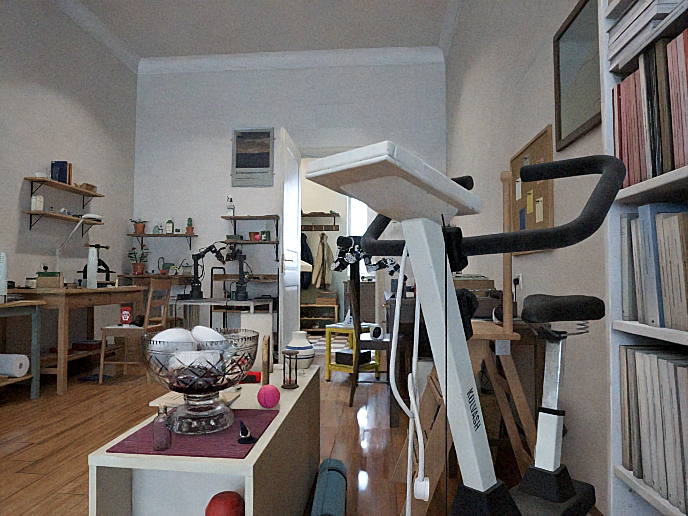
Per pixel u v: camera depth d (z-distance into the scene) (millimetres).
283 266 4237
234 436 1108
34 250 3804
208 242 5281
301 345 1939
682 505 693
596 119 1520
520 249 666
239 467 950
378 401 3183
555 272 1940
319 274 6952
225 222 5273
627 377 863
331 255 7018
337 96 5221
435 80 5133
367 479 1945
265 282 5206
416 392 852
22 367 3083
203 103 5352
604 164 710
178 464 966
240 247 5246
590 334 1614
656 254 770
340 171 580
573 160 761
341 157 578
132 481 1133
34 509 1658
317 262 6967
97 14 4433
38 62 3830
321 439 2429
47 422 2662
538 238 641
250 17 4506
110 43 4838
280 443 1217
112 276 4945
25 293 3345
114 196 4981
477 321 1944
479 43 3388
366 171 569
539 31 2117
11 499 1729
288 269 4521
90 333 4413
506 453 2234
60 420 2703
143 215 5360
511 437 1856
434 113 5120
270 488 1098
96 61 4637
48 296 3329
